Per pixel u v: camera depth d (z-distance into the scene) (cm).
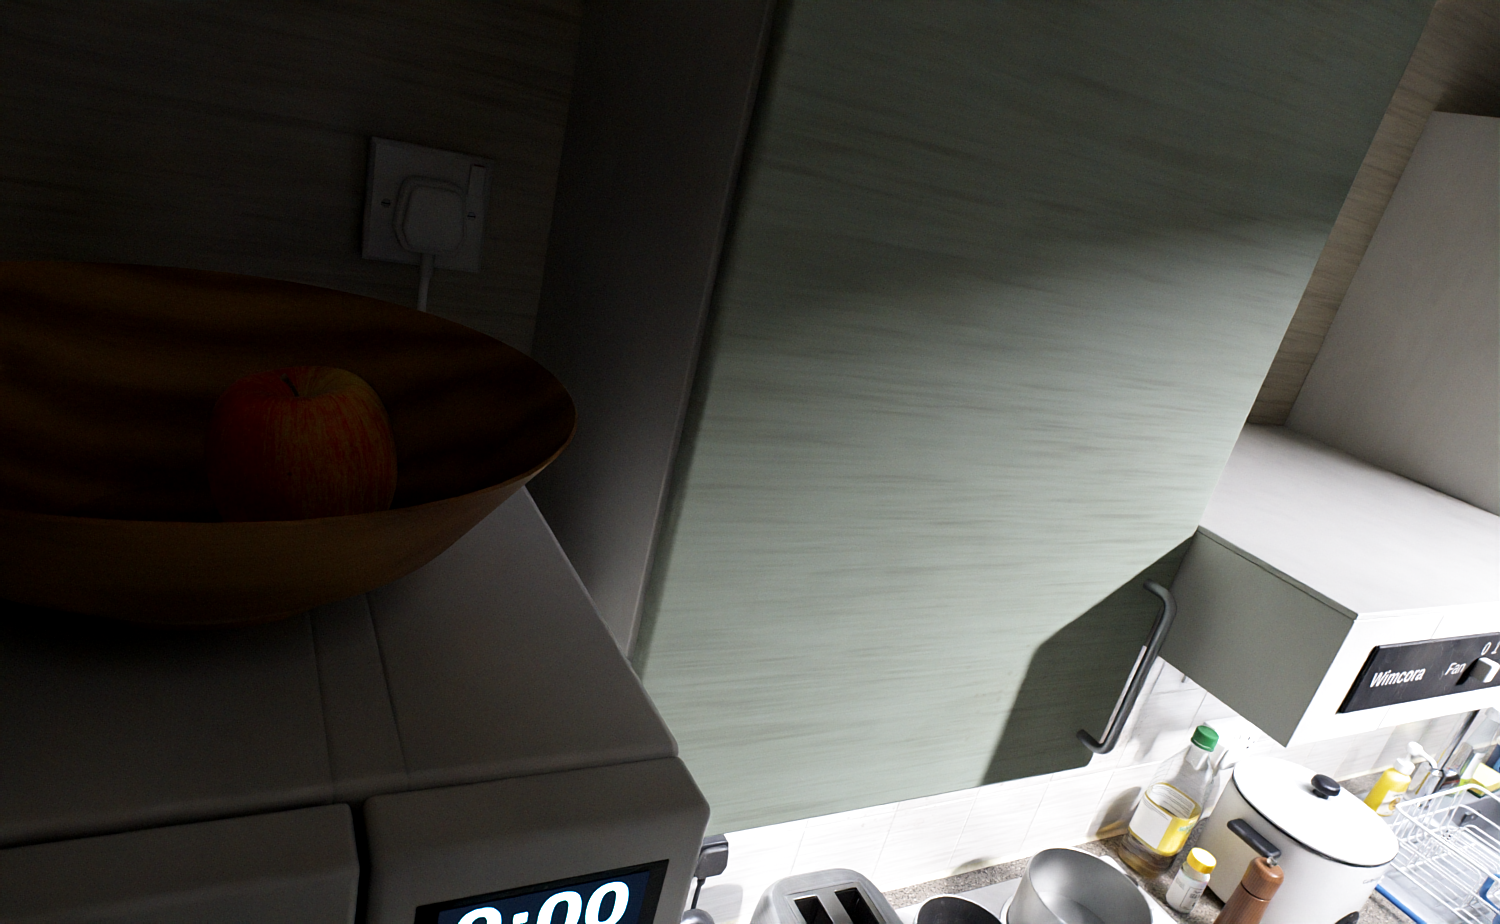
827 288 53.1
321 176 67.7
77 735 28.5
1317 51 61.8
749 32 48.0
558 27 70.3
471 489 41.6
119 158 62.0
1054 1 51.4
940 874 145.6
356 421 38.0
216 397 45.6
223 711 30.9
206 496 42.2
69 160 60.9
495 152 72.2
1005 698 78.4
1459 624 78.1
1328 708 74.0
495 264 75.9
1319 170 67.0
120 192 62.9
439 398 46.6
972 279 57.4
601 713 35.4
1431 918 163.4
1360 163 68.6
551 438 39.1
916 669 71.5
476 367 46.6
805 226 50.8
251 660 33.5
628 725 35.1
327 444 37.1
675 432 55.1
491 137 71.6
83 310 42.9
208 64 61.9
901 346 57.3
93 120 60.6
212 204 65.5
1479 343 114.0
